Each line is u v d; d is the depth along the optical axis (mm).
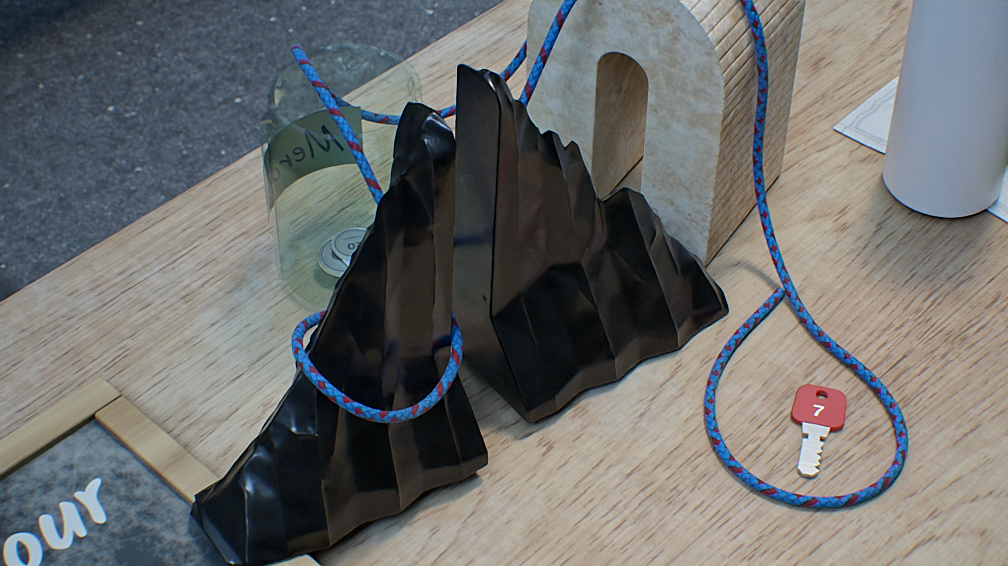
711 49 785
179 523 750
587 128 855
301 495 727
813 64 981
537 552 749
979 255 876
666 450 788
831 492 772
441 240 717
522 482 775
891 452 788
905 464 783
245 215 893
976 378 819
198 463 767
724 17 791
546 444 790
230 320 842
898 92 870
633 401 808
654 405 806
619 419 800
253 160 923
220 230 886
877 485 768
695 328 835
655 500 768
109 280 861
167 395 809
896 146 882
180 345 831
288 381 815
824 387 810
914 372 821
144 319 842
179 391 811
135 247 877
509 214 749
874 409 805
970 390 813
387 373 734
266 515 727
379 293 714
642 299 810
